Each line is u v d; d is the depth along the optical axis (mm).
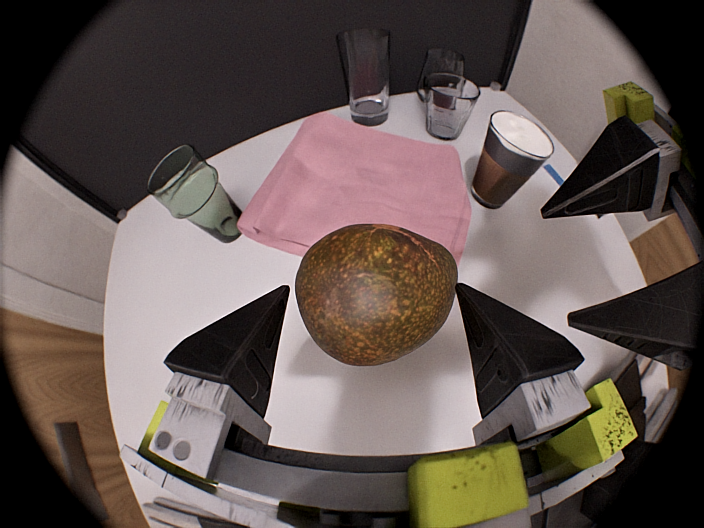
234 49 207
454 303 219
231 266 269
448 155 268
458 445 166
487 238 239
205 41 176
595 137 281
